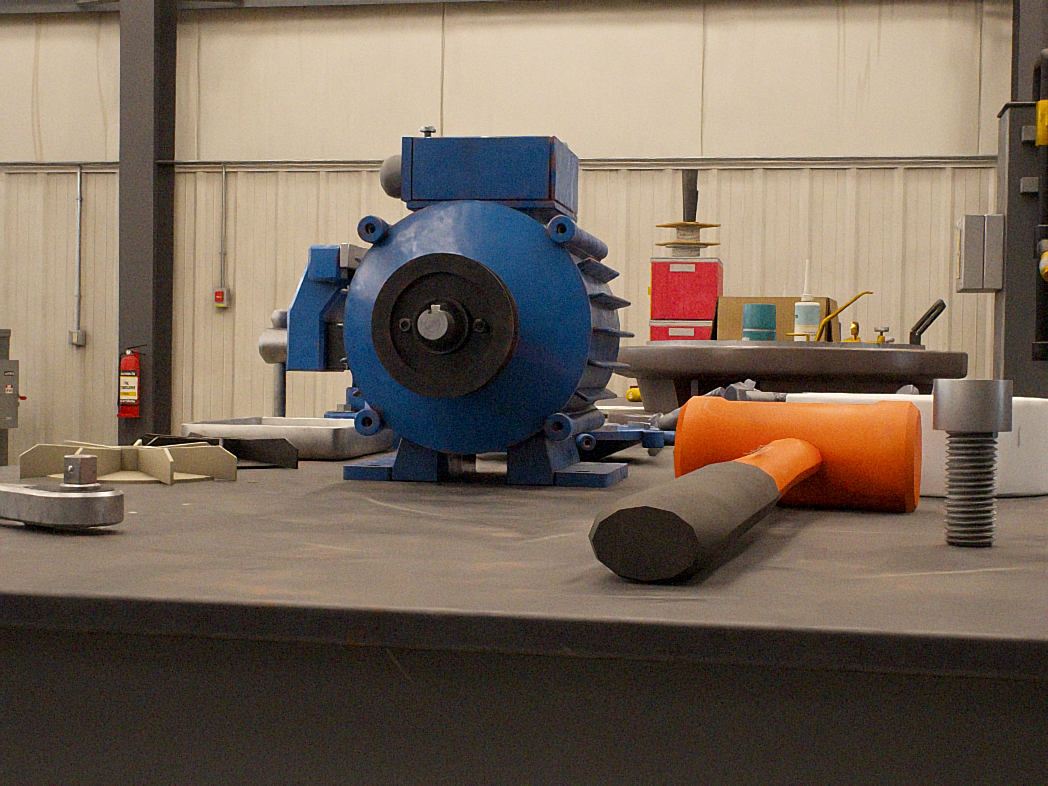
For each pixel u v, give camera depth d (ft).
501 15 35.795
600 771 1.480
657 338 30.788
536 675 1.490
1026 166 7.047
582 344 2.812
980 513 1.989
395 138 36.271
